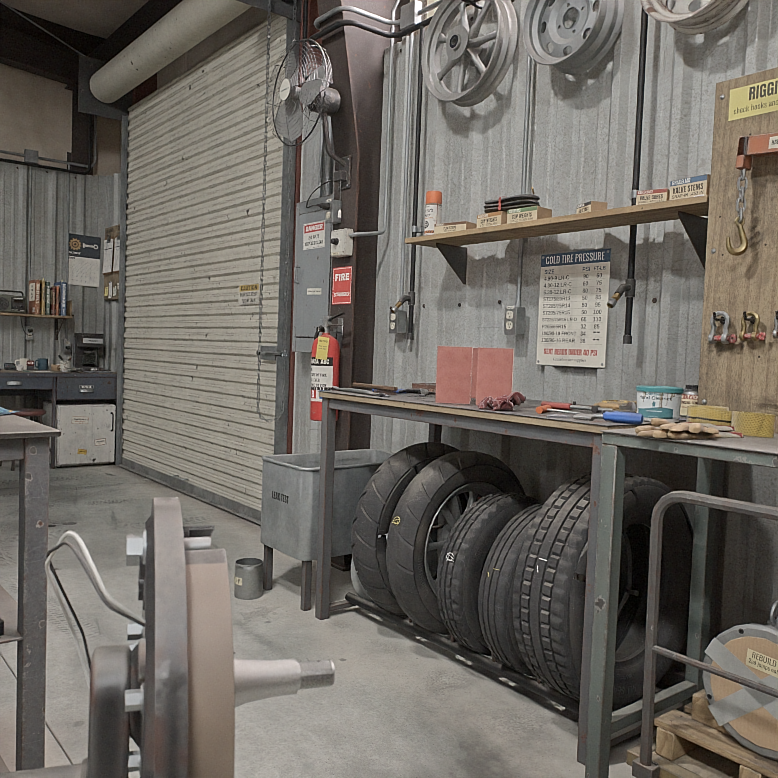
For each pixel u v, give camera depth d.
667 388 1.994
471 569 2.308
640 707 1.825
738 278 1.864
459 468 2.525
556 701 2.135
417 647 2.632
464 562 2.296
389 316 3.551
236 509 4.595
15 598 2.972
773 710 1.536
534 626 1.972
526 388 2.895
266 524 3.125
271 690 0.700
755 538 2.210
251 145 4.464
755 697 1.564
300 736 2.001
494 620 2.173
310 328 3.843
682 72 2.359
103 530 4.080
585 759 1.906
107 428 6.127
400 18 3.376
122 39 6.024
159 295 5.589
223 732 0.556
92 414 6.047
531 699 2.267
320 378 3.430
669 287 2.394
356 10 3.305
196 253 5.066
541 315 2.794
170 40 4.732
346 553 3.034
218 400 4.798
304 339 3.898
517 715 2.163
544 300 2.783
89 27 6.362
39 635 1.340
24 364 6.196
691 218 2.221
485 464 2.592
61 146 6.542
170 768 0.523
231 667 0.570
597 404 2.339
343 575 3.434
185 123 5.207
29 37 6.179
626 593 2.330
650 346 2.478
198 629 0.577
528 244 2.884
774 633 1.539
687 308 2.376
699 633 1.965
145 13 5.530
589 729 1.739
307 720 2.088
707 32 2.321
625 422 1.910
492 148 3.033
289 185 4.125
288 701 2.196
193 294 5.120
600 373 2.597
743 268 1.854
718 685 1.627
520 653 2.192
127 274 6.077
